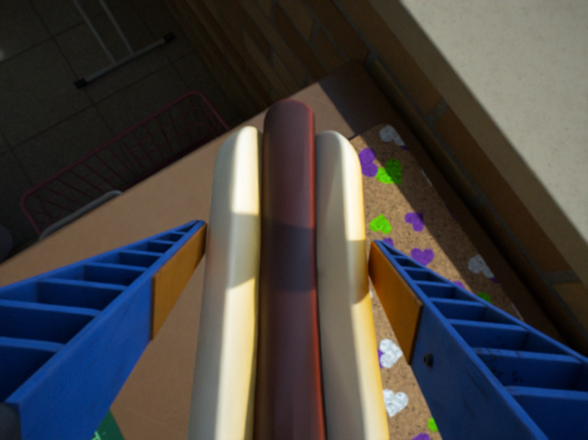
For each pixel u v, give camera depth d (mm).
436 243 466
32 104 1365
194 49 1454
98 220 443
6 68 1382
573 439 69
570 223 361
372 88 502
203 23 1150
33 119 1355
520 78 384
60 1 1447
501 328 93
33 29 1418
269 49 818
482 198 487
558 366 80
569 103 383
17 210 1293
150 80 1417
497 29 393
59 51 1410
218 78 1390
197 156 467
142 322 96
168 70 1430
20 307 75
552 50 393
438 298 107
